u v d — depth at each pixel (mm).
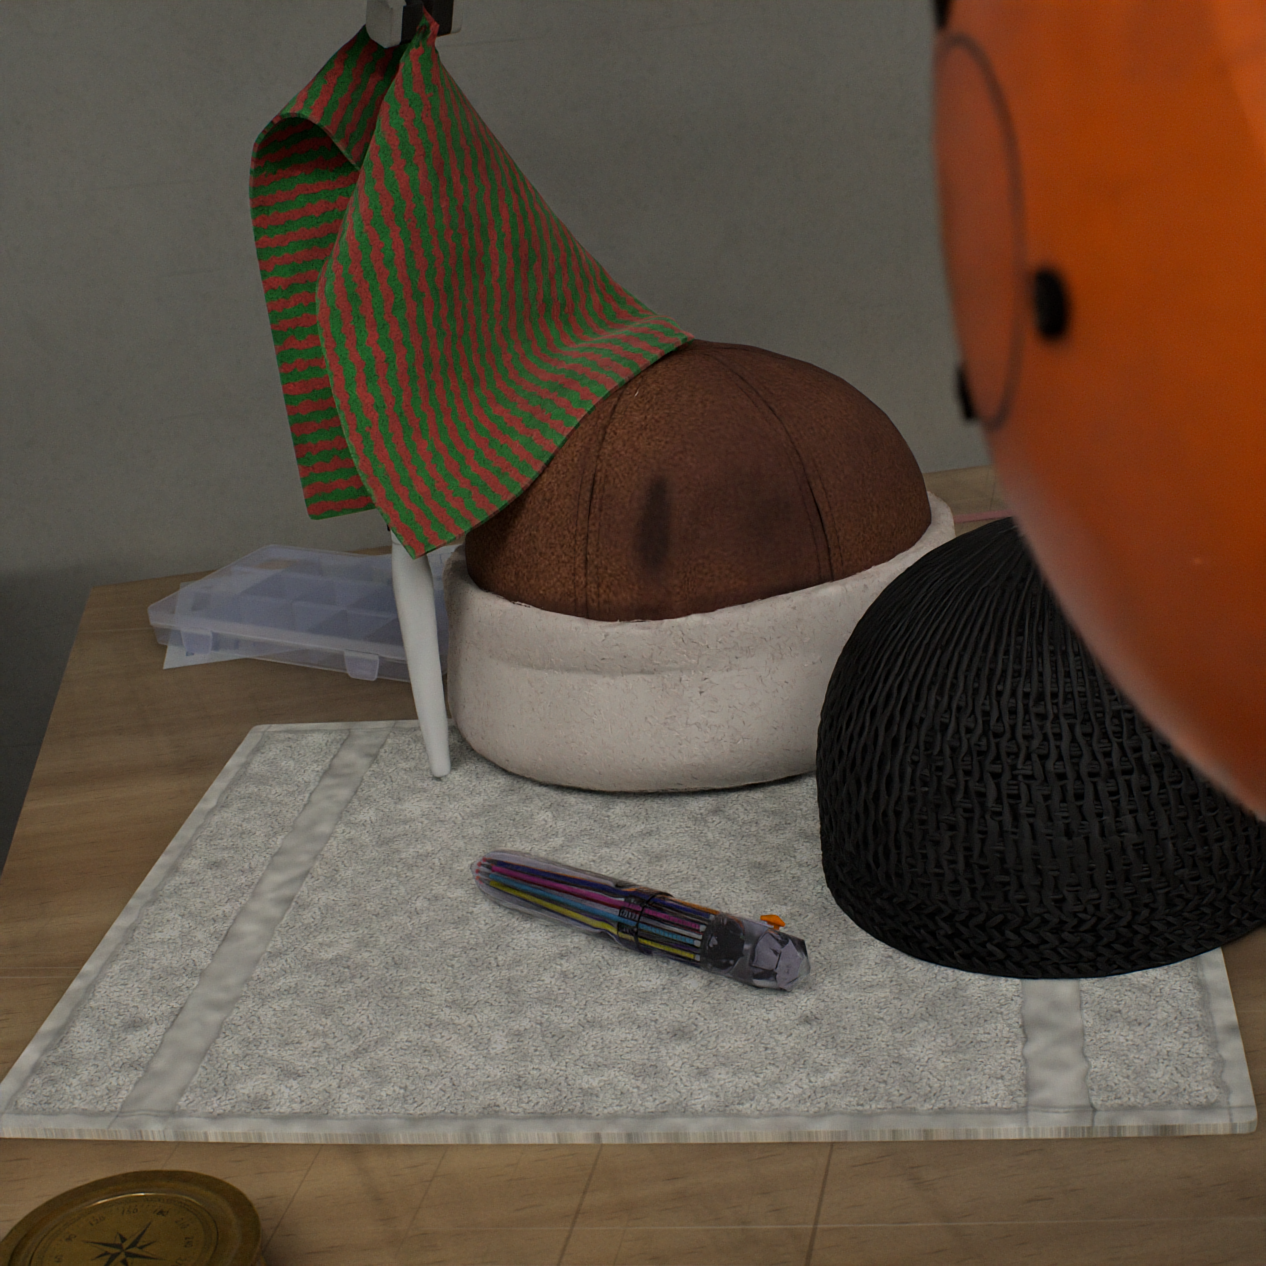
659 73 1135
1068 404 193
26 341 1140
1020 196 194
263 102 1114
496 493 841
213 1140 665
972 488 1181
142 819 891
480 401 864
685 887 782
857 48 1144
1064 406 194
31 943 798
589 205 1155
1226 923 705
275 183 849
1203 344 175
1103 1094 636
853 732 726
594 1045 690
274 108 1115
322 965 754
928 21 1143
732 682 828
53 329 1140
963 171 208
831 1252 587
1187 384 178
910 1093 647
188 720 985
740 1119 644
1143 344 181
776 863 792
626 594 830
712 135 1150
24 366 1145
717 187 1160
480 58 1120
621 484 829
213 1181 608
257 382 1165
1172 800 681
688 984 719
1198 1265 565
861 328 1198
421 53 829
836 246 1180
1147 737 681
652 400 841
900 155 1167
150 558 1191
